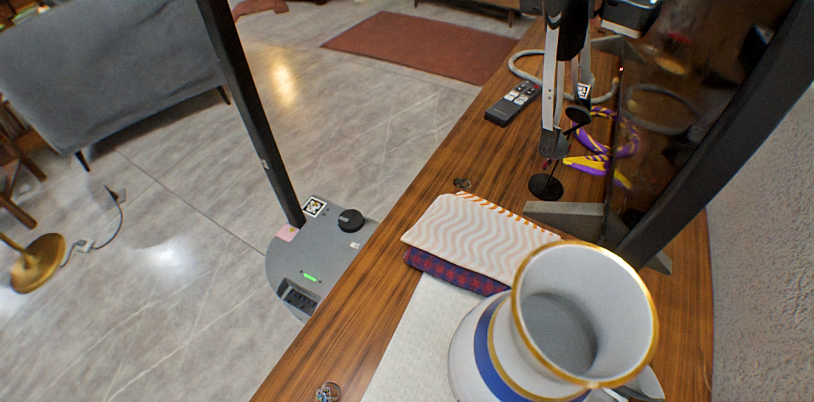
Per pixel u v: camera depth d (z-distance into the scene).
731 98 0.156
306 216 0.912
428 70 1.748
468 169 0.521
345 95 1.596
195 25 1.168
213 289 0.930
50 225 1.075
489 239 0.401
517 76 0.718
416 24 2.202
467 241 0.399
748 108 0.145
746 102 0.144
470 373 0.206
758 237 0.340
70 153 1.155
